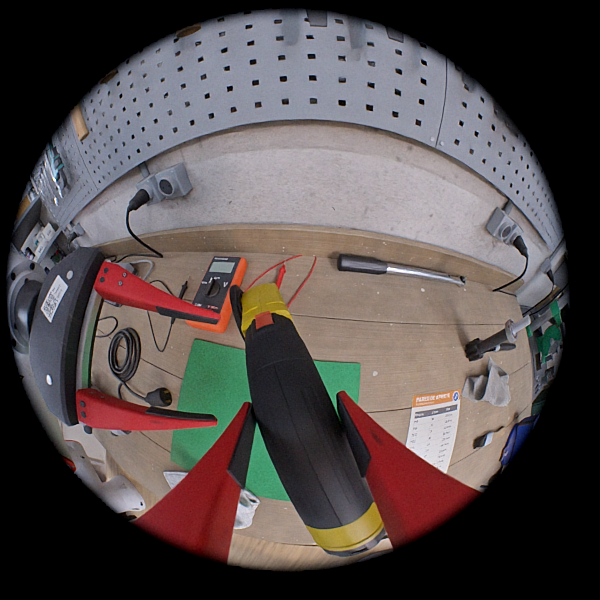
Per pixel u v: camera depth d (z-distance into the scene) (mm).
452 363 235
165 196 292
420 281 353
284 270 377
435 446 147
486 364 204
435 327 286
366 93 102
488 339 179
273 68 87
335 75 88
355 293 349
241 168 274
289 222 380
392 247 334
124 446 151
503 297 286
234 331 320
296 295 353
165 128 151
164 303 89
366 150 208
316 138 210
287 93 123
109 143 127
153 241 427
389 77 66
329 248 377
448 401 193
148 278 417
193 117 146
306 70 87
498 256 255
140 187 251
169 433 201
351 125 176
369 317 317
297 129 200
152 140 164
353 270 360
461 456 101
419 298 329
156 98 92
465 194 191
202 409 234
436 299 322
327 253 392
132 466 123
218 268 358
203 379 266
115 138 125
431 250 307
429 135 118
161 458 162
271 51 60
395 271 345
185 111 133
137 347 300
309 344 299
